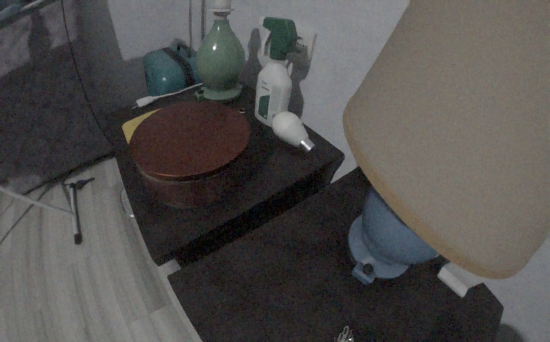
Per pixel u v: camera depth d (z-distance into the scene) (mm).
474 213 86
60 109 755
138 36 1004
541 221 61
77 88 769
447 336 199
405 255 199
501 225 76
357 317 231
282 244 298
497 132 69
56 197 820
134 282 658
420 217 110
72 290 563
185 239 284
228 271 262
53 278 564
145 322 570
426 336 205
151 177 276
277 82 413
